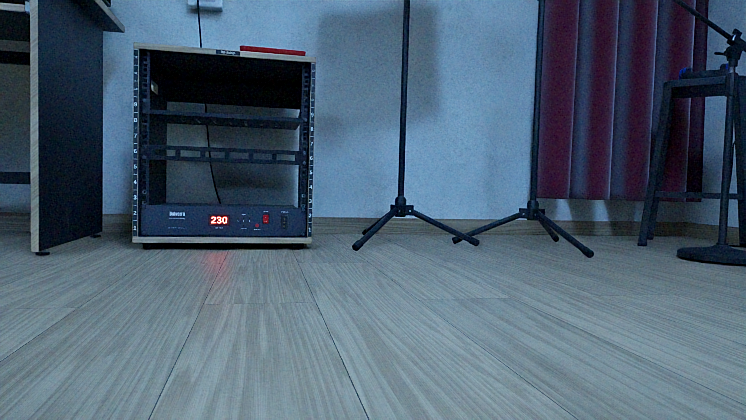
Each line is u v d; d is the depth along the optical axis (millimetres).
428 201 2243
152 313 794
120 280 1042
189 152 2016
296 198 2117
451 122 2246
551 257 1589
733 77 1583
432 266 1342
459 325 776
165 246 1587
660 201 2503
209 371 560
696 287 1149
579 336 735
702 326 811
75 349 619
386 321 787
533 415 474
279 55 1538
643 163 2236
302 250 1585
